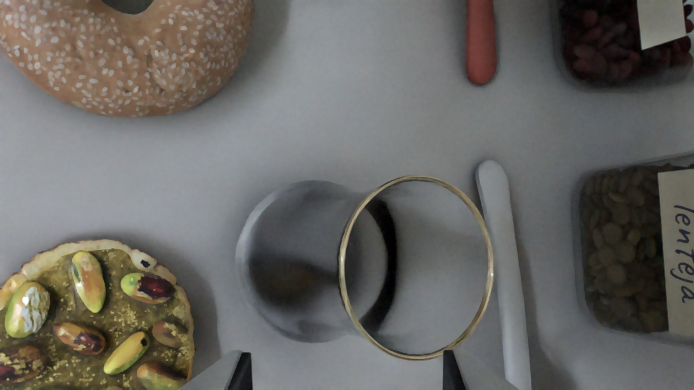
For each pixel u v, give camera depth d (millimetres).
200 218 233
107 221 218
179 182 231
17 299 189
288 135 253
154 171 227
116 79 199
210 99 239
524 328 272
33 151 209
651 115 359
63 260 200
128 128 224
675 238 267
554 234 317
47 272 198
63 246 201
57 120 213
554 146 321
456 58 296
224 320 235
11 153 206
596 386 323
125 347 203
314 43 261
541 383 305
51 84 197
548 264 313
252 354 239
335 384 254
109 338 204
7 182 205
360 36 272
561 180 322
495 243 280
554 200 318
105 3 223
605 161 338
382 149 273
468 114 297
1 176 204
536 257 310
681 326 265
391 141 275
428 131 285
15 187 206
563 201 321
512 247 282
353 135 267
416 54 285
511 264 278
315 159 257
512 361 266
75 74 195
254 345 240
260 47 250
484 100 302
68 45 192
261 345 241
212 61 213
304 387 248
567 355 315
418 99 284
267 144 248
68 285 200
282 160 251
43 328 195
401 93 280
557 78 326
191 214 232
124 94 201
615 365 330
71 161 214
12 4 187
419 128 283
